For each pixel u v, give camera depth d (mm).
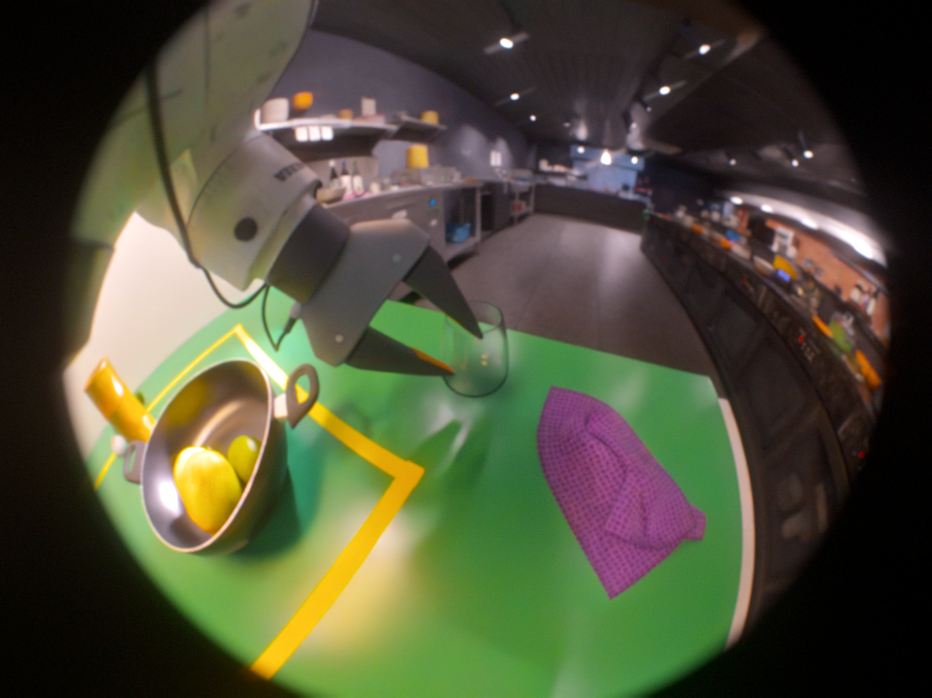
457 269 2456
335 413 260
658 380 293
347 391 292
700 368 1140
